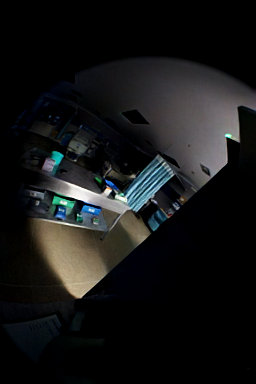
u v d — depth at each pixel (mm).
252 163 110
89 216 1753
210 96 333
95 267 1483
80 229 1735
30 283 586
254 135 59
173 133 1703
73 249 1375
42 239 1019
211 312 207
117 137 5373
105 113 2513
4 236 475
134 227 3459
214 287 221
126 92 817
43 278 764
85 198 1160
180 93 502
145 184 3026
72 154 3173
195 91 364
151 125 1935
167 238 315
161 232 326
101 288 462
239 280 188
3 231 473
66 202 1355
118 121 2933
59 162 892
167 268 301
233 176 222
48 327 167
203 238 258
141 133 2998
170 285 287
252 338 101
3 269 330
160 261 316
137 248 368
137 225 3738
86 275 1275
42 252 930
